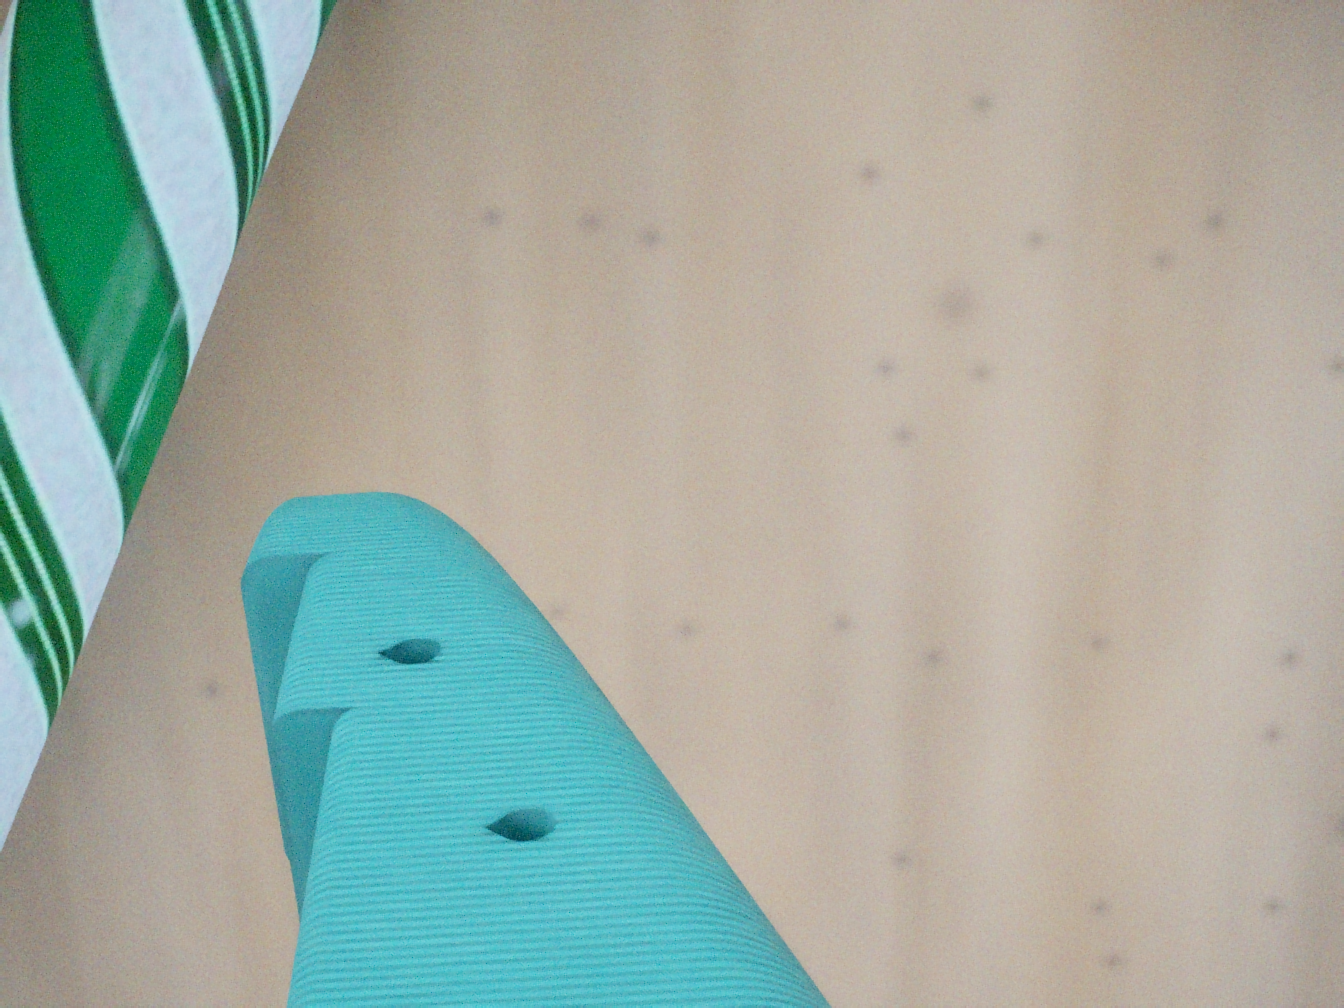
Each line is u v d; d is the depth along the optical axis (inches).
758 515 5.38
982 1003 5.93
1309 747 5.65
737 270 5.15
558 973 3.02
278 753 3.52
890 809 5.70
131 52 4.47
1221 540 5.43
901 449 5.32
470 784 3.33
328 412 5.27
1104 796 5.69
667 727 5.60
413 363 5.22
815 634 5.51
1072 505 5.38
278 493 5.34
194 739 5.59
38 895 5.76
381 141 5.02
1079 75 4.99
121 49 4.47
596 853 3.19
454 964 3.05
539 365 5.23
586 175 5.06
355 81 4.97
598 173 5.06
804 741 5.62
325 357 5.21
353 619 3.67
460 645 3.59
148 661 5.51
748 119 5.01
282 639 3.92
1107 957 5.88
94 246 4.61
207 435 5.28
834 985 5.90
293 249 5.11
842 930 5.83
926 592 5.47
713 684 5.55
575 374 5.24
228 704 5.56
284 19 4.50
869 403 5.28
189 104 4.52
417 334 5.20
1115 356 5.24
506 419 5.28
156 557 5.40
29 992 5.87
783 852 5.74
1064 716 5.60
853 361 5.24
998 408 5.29
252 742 5.60
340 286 5.15
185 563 5.41
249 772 5.63
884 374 5.25
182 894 5.76
